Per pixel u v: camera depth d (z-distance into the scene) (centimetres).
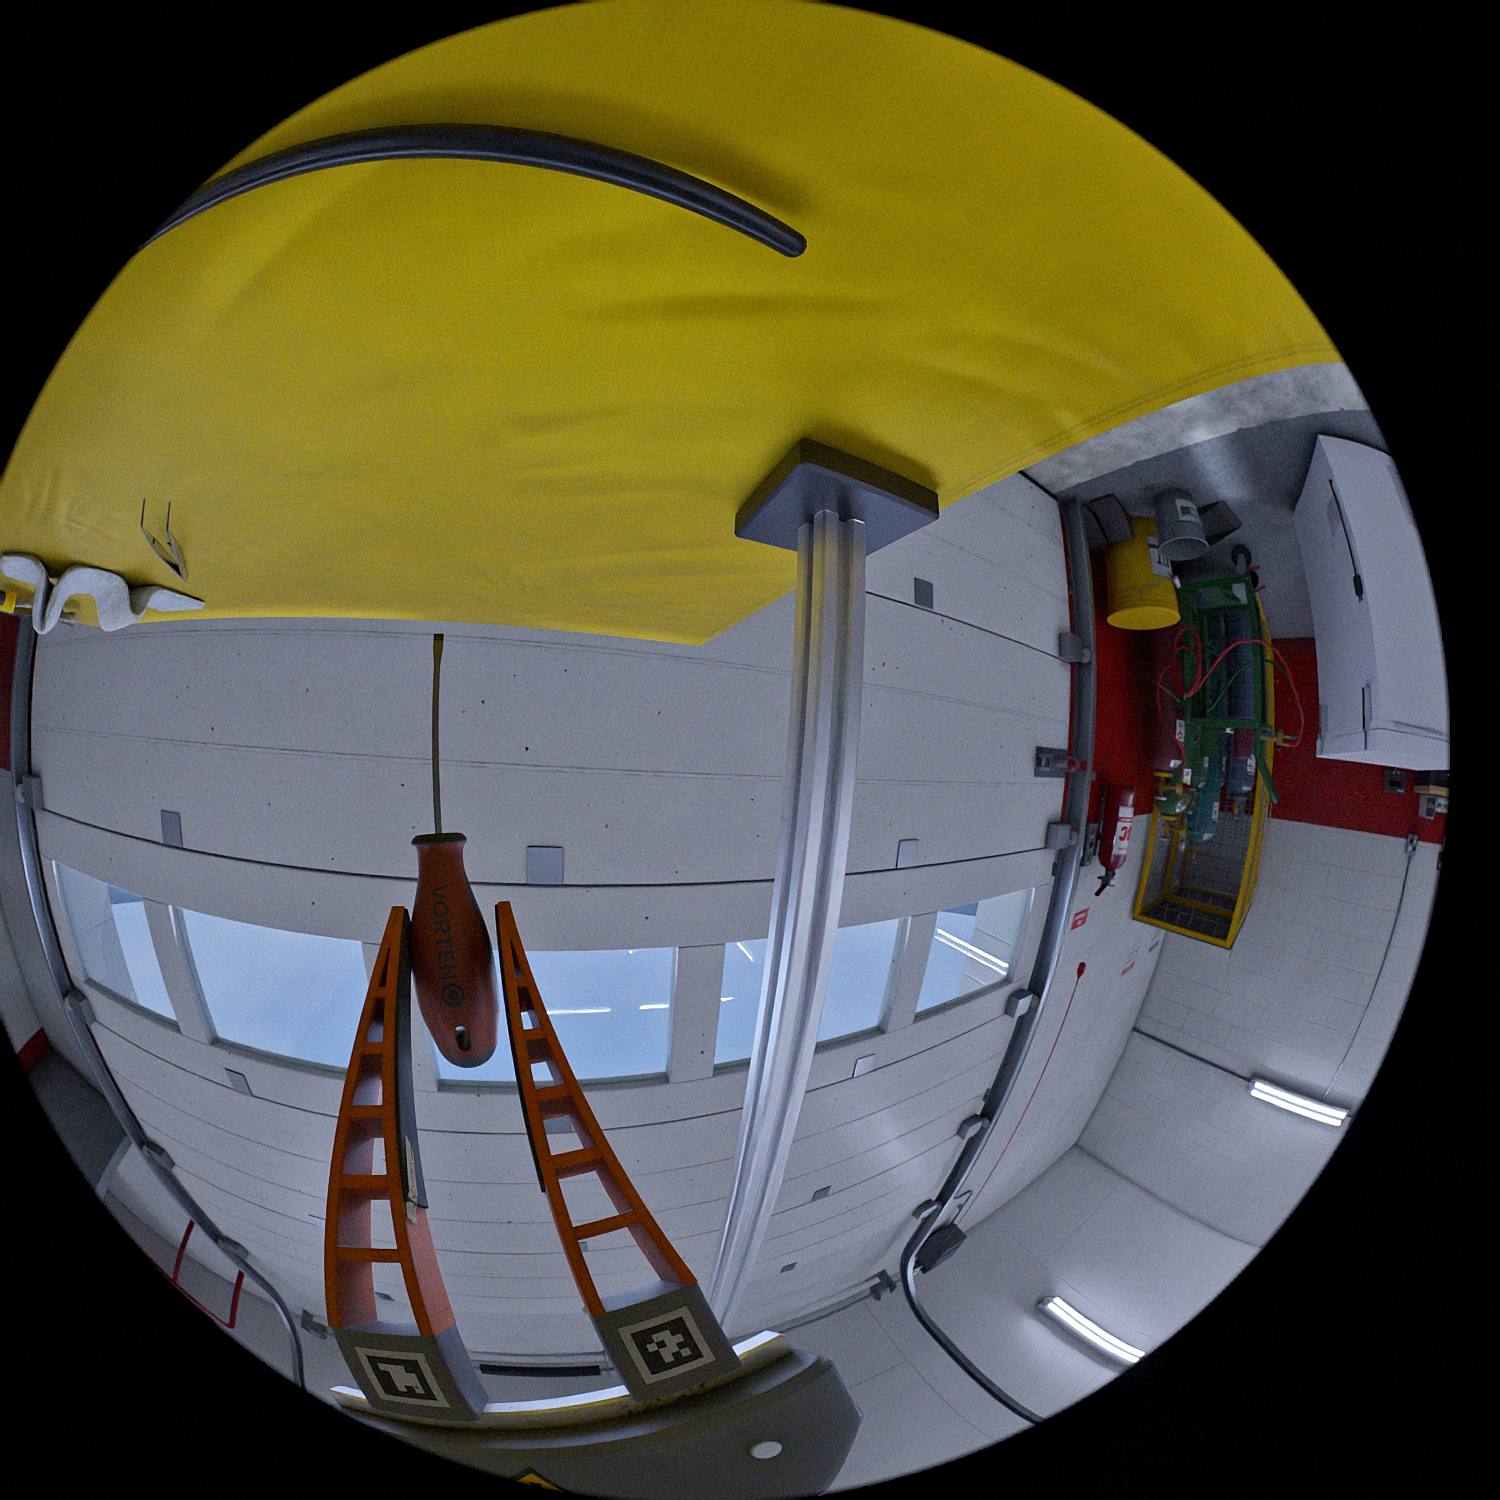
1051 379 6.5
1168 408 52.1
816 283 5.9
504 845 66.9
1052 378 6.5
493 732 65.5
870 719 87.1
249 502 12.1
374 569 23.2
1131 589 107.2
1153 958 192.5
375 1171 57.8
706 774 76.7
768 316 7.0
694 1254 85.1
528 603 32.5
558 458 13.2
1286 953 99.0
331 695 56.7
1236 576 84.4
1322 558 35.1
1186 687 112.2
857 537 14.3
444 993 10.2
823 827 15.0
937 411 9.1
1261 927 124.0
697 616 34.5
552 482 14.9
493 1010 11.2
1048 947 115.9
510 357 8.2
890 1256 131.6
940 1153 115.5
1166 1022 174.6
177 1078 39.9
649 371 9.1
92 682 35.0
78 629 31.2
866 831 88.5
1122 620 119.9
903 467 12.1
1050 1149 180.1
